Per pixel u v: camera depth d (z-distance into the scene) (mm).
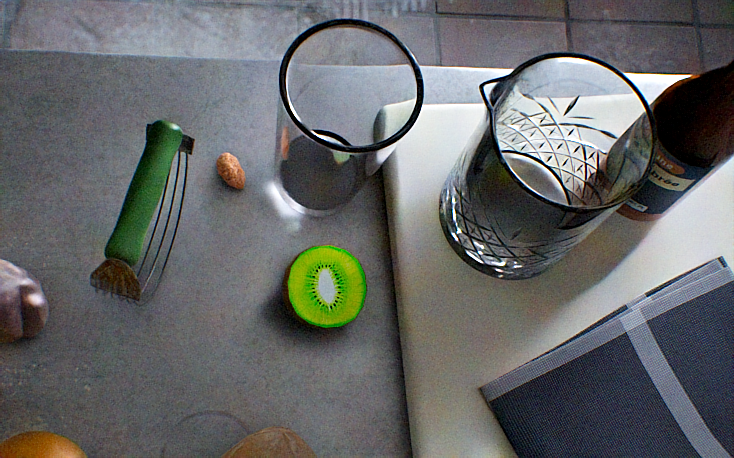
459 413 875
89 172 918
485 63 2027
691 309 919
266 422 883
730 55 2103
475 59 2026
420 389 877
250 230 924
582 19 2080
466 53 2027
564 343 899
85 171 917
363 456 886
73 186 912
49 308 883
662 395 897
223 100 951
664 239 941
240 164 938
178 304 898
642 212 921
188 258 910
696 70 2084
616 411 888
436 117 942
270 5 1999
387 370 908
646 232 940
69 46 1923
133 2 1963
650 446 884
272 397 889
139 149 929
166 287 901
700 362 909
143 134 933
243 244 919
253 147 944
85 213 908
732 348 916
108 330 885
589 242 930
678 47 2092
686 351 910
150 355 884
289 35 1987
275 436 841
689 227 947
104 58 946
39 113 925
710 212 953
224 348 894
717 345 915
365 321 916
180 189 925
